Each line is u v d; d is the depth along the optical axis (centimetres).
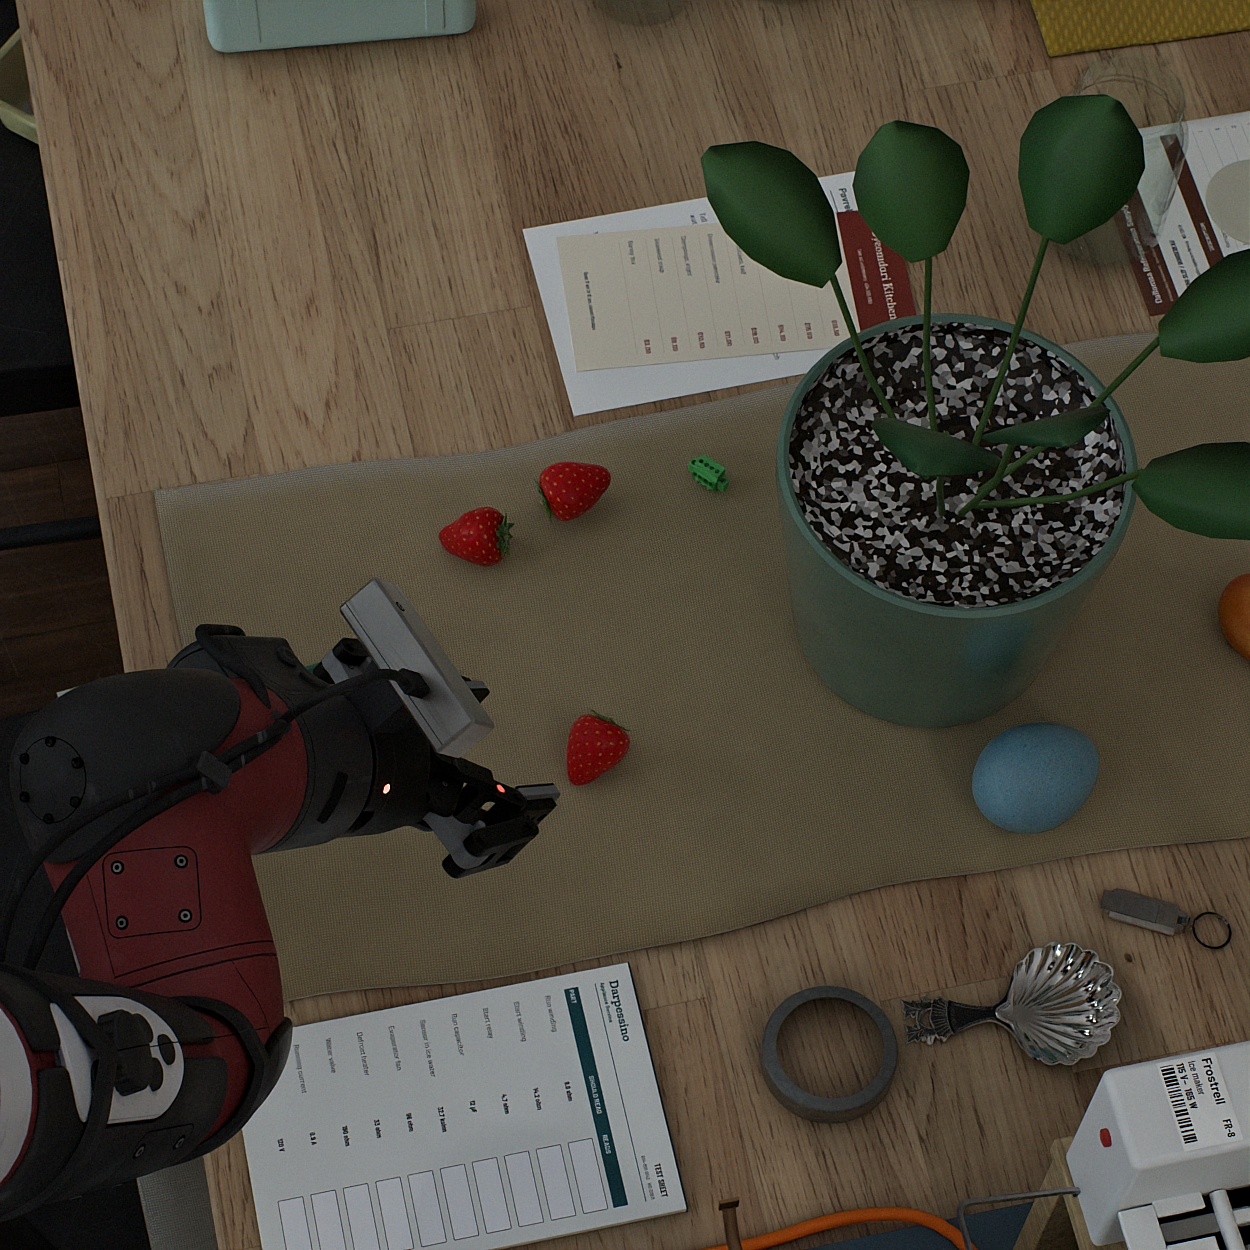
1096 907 167.3
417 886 166.2
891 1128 160.7
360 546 176.6
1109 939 166.4
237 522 177.1
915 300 186.8
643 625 174.7
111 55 194.0
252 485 178.3
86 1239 186.5
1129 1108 129.1
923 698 167.3
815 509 162.5
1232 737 172.4
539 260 187.2
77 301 184.7
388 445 180.4
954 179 153.5
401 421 181.2
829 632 165.3
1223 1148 128.5
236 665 141.3
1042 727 166.4
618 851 167.6
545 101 193.4
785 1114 160.9
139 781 131.7
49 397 223.0
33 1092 106.9
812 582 161.8
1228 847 169.4
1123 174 149.1
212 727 135.3
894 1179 159.4
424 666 144.2
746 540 177.7
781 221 153.3
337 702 145.0
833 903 166.9
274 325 184.3
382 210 188.8
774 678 173.4
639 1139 159.4
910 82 195.1
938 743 171.6
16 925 196.5
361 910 165.4
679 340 184.6
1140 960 165.9
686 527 178.0
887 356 166.6
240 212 188.3
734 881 166.8
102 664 257.4
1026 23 197.8
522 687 172.5
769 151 154.0
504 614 174.7
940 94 194.7
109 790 131.5
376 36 194.0
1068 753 165.3
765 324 185.4
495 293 186.0
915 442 142.8
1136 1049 163.4
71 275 185.6
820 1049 162.7
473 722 143.0
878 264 187.8
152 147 190.5
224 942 131.8
